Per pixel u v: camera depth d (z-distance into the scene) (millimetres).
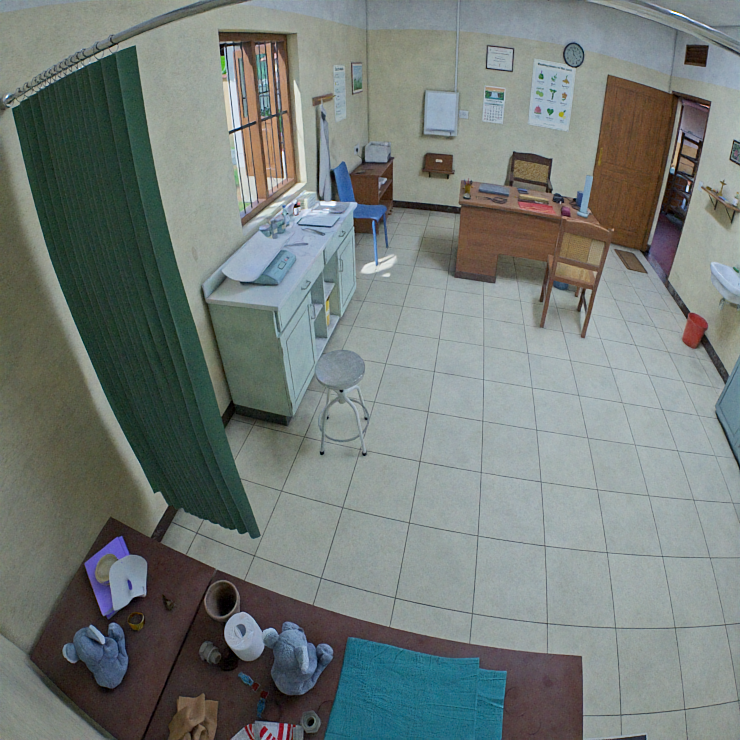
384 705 900
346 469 2348
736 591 1487
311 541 1999
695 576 1627
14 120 810
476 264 3956
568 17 3694
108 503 1543
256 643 956
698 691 1187
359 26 4164
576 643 1518
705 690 1177
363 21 4279
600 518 2000
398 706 897
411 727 853
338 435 2546
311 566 1894
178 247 1891
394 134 5179
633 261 4556
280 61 2825
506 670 949
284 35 2703
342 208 3192
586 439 2442
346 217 3063
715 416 2496
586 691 1346
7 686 497
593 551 1858
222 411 2538
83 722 745
